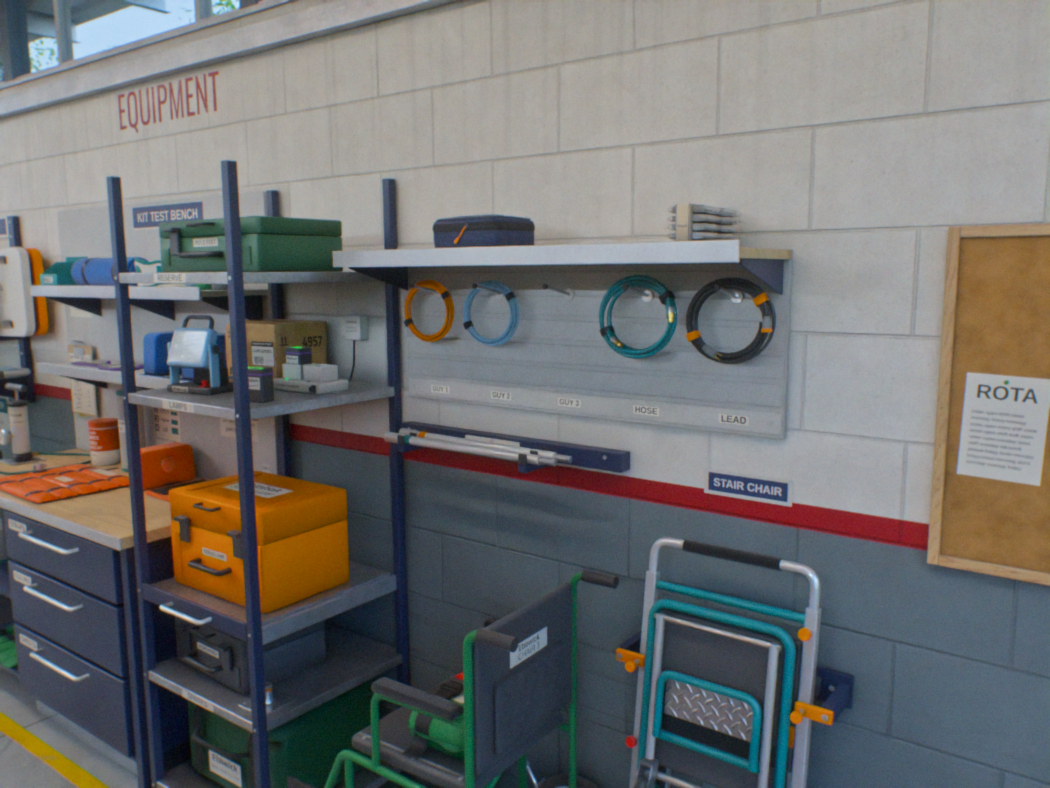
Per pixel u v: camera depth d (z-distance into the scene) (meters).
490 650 1.976
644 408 2.175
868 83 1.788
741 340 1.998
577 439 2.340
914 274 1.778
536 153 2.309
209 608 2.464
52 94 3.737
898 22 1.740
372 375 2.801
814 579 1.887
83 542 2.848
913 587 1.854
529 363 2.383
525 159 2.333
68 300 3.644
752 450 2.039
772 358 1.958
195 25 3.122
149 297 3.008
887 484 1.861
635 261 1.823
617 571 2.313
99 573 2.806
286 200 2.955
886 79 1.766
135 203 3.533
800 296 1.926
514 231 2.167
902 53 1.742
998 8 1.633
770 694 1.883
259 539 2.418
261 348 2.719
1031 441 1.673
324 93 2.778
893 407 1.835
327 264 2.499
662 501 2.203
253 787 2.570
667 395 2.132
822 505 1.953
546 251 1.958
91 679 2.934
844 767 1.996
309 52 2.797
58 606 2.915
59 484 3.290
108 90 3.544
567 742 2.490
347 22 2.607
